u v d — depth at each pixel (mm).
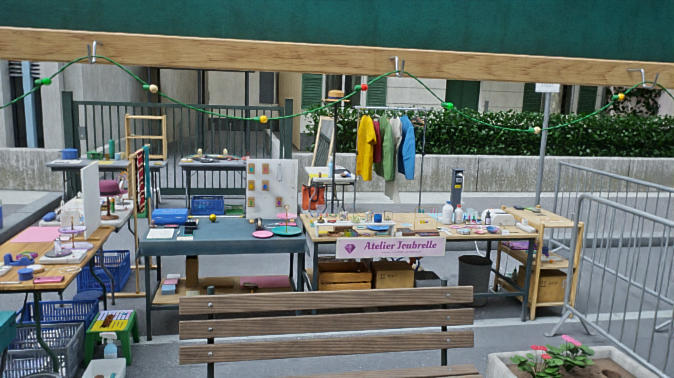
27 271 2827
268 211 4174
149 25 725
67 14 704
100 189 4036
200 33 739
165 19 727
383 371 2566
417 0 787
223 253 3649
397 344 2580
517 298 4480
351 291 2547
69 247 3394
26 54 666
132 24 721
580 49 851
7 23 692
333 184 5879
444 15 799
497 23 817
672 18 872
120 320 3461
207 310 2414
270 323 2467
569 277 4042
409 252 3908
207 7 734
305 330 2497
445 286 2670
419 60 762
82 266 3121
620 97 778
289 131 8351
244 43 713
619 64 823
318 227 3761
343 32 776
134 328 3615
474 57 777
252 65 720
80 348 3365
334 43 776
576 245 4252
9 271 2950
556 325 4024
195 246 3606
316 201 7304
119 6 713
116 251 4922
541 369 2599
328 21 769
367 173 5829
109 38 680
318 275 3977
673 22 873
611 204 3551
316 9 762
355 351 2539
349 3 770
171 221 3948
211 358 2410
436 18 798
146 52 692
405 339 2589
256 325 2454
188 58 703
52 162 6683
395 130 5986
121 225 4104
